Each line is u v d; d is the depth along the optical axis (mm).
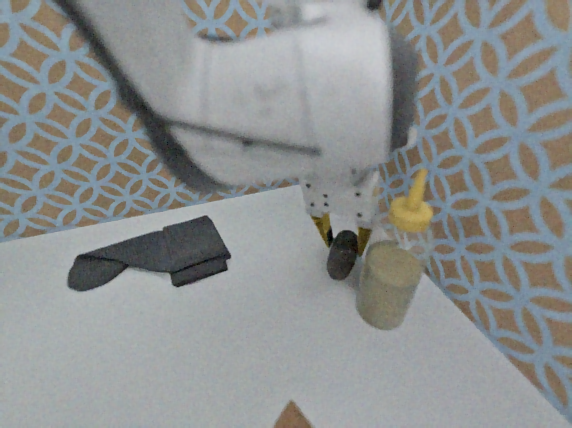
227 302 392
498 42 279
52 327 361
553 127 251
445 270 398
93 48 120
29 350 339
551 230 267
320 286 417
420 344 347
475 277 354
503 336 335
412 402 297
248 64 152
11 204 461
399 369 323
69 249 473
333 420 283
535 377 311
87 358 330
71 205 494
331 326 365
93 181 485
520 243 295
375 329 362
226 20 430
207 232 473
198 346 341
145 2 114
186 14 408
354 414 287
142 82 134
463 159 337
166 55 132
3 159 425
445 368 325
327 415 286
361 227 369
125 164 489
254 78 150
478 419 288
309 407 291
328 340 349
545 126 256
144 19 116
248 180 187
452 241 377
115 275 421
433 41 346
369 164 179
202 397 298
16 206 465
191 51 155
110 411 289
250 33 451
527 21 255
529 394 308
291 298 399
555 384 294
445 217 380
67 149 446
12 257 459
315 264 453
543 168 263
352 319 373
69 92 408
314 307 388
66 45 381
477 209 333
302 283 421
